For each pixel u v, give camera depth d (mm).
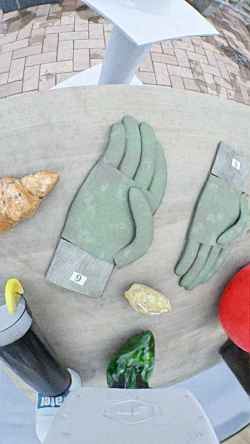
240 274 245
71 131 183
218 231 240
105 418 64
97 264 203
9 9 521
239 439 121
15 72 768
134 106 197
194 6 966
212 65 1119
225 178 234
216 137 232
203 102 220
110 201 195
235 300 219
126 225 203
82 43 844
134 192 194
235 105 236
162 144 212
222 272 268
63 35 790
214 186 230
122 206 199
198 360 297
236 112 238
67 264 194
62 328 210
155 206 212
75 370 225
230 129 237
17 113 161
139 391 106
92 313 219
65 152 185
